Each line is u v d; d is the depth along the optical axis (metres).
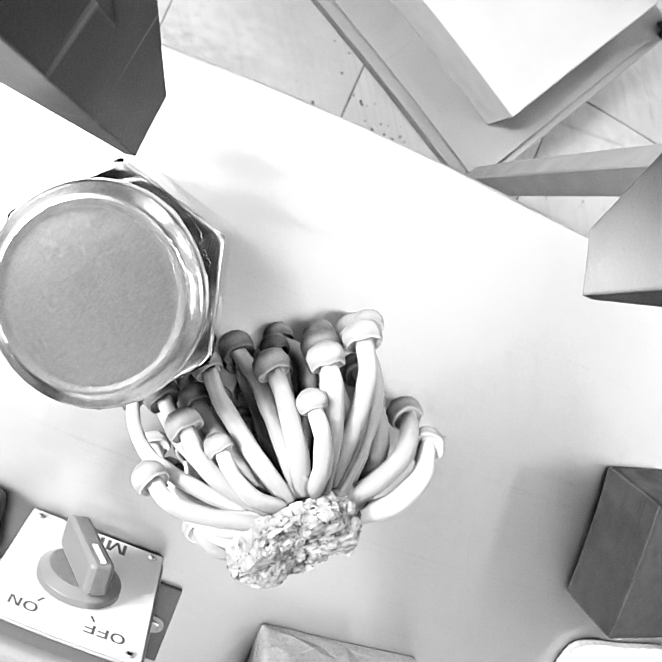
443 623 0.331
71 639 0.214
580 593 0.320
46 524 0.278
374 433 0.242
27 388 0.282
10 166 0.263
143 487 0.227
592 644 0.339
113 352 0.178
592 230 0.081
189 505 0.223
